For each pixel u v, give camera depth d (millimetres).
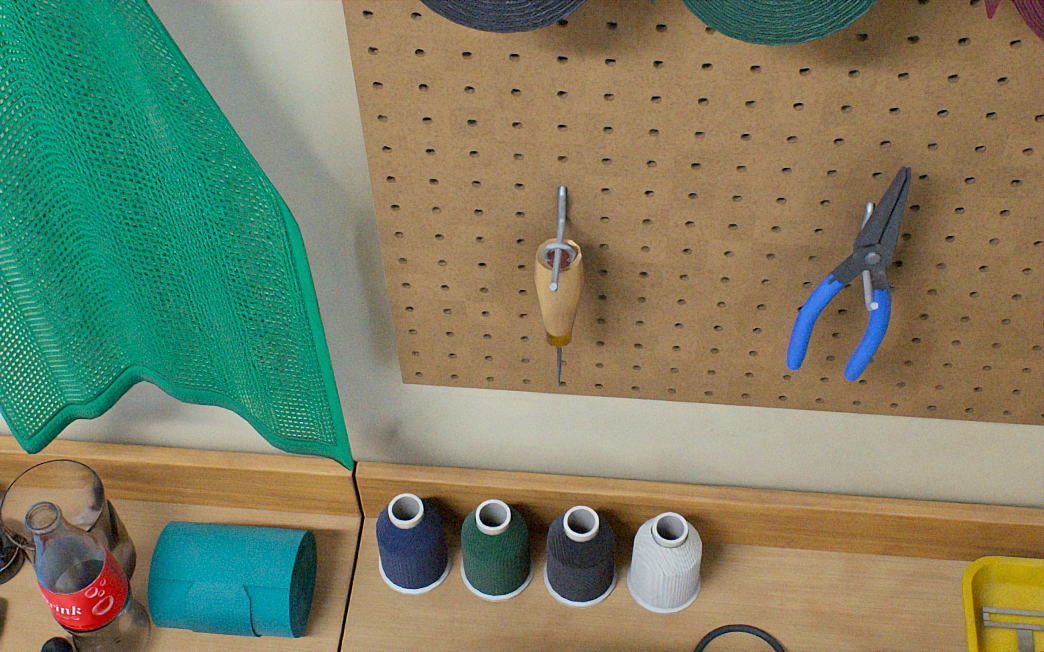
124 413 1138
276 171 889
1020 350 919
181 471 1168
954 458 1076
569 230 867
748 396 992
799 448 1085
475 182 846
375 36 756
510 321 947
